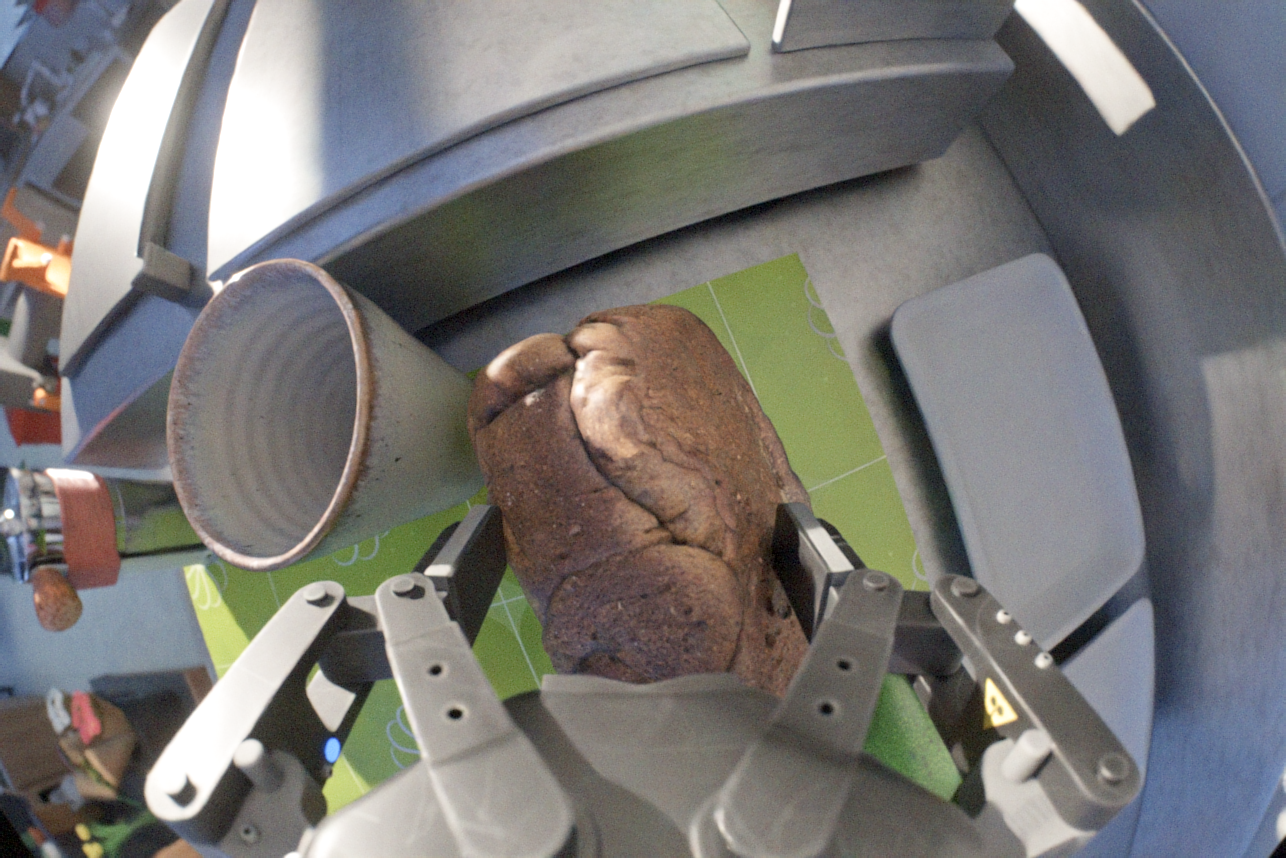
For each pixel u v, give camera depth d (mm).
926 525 202
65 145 656
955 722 60
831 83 135
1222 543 127
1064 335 201
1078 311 193
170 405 94
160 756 720
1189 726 128
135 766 598
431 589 79
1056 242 216
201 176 141
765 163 178
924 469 206
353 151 128
